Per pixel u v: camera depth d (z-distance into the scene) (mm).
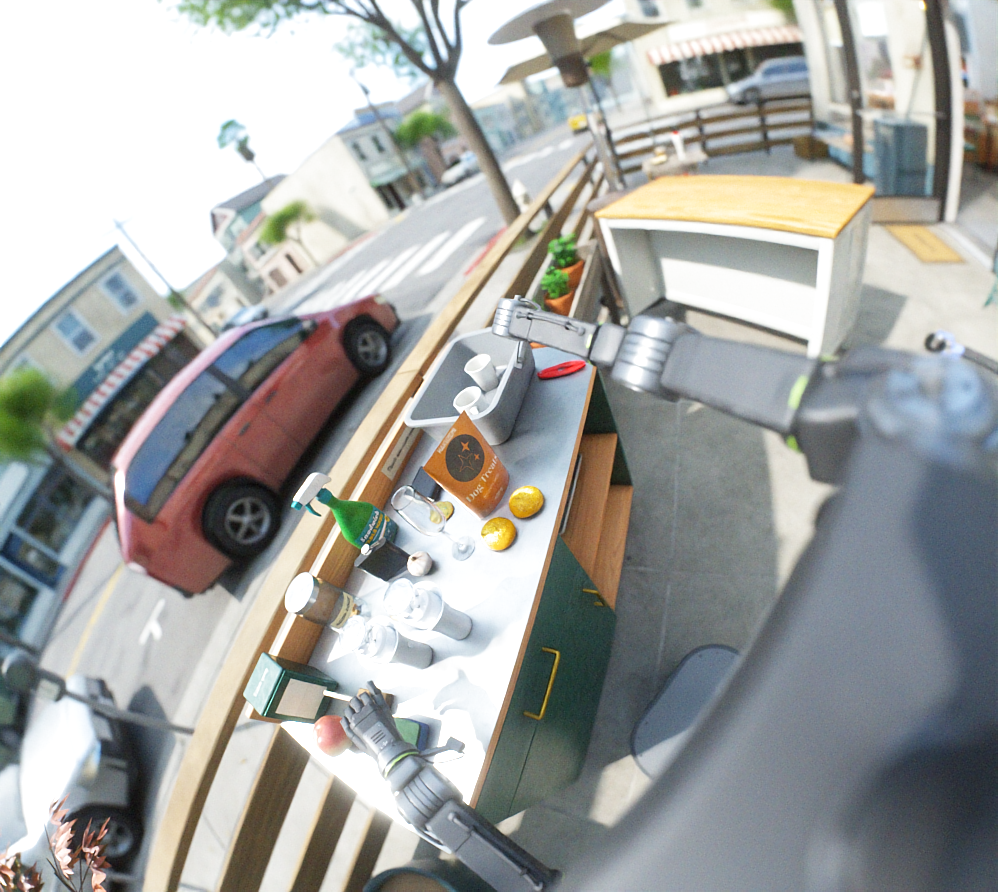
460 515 813
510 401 897
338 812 759
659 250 1944
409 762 364
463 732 495
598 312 2738
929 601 70
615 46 2848
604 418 1250
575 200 2955
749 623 1053
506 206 4532
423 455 1020
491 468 759
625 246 1890
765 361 251
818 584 94
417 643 596
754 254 1441
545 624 659
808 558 128
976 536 69
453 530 792
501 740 505
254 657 662
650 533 1448
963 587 64
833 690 72
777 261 1359
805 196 1055
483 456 738
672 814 71
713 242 1592
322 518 877
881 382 159
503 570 674
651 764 743
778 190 1169
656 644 1156
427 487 888
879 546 89
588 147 3647
